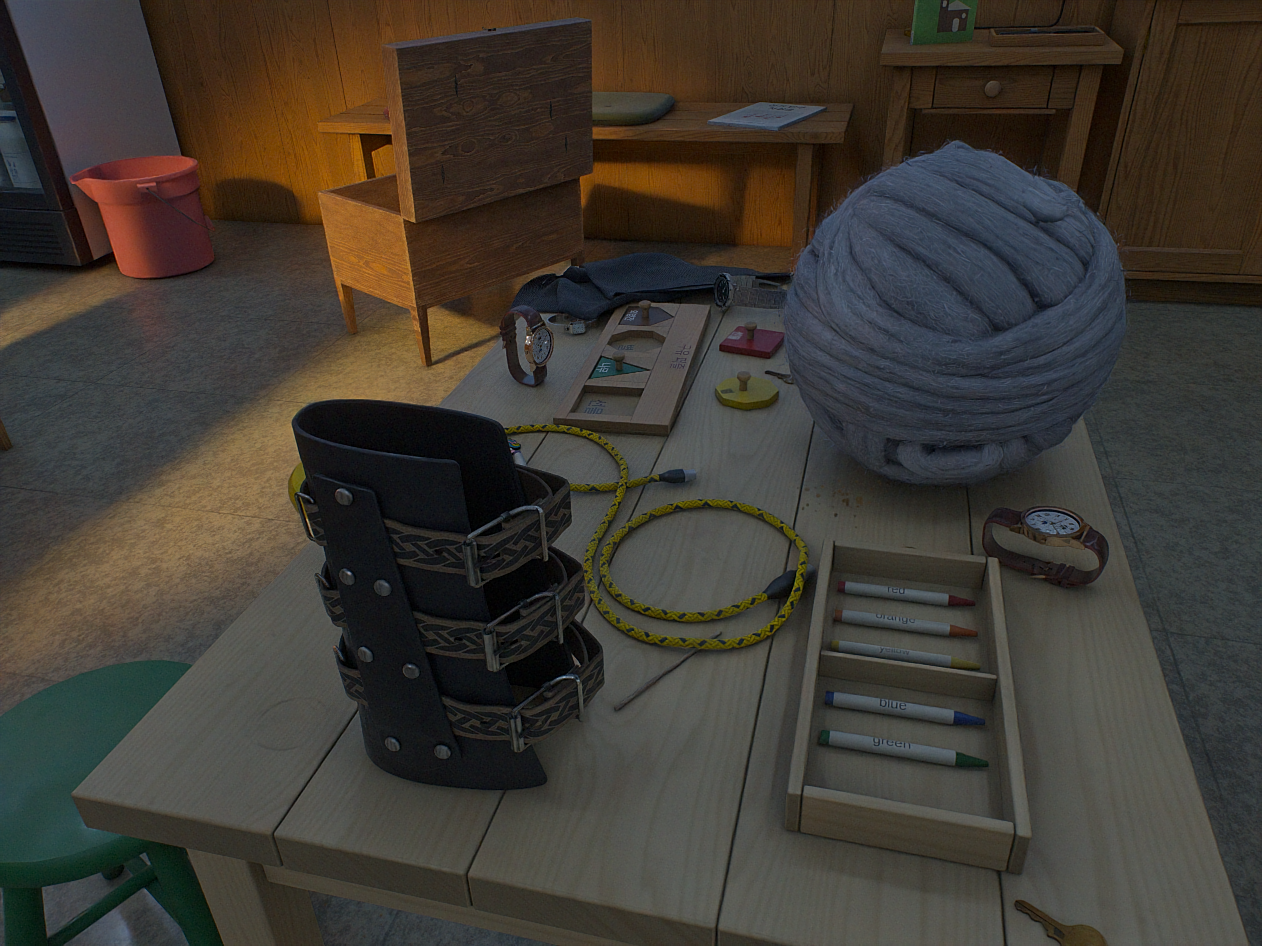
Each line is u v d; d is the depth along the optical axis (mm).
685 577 715
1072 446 863
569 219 2507
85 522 1787
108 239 3099
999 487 808
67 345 2532
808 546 744
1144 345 2302
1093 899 480
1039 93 2278
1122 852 502
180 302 2788
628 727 588
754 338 1077
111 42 3040
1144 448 1887
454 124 2089
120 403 2220
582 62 2283
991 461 725
